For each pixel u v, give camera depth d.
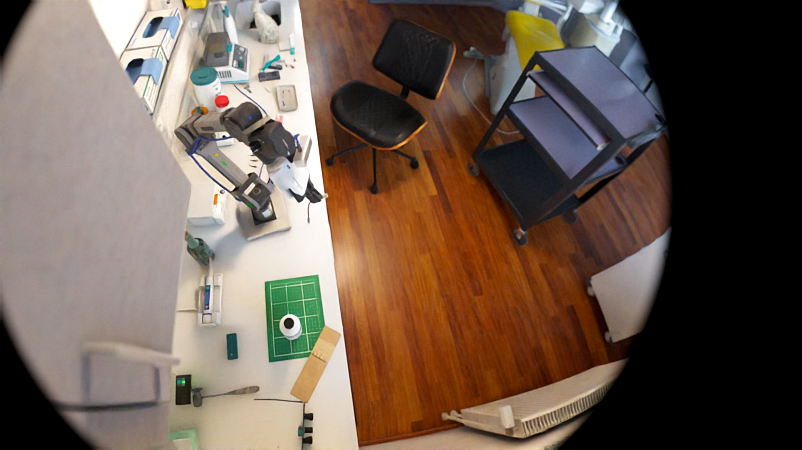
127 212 0.300
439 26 3.567
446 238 2.043
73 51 0.223
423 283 1.873
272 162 0.715
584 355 1.611
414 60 1.903
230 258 1.012
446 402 1.512
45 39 0.188
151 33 0.939
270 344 0.868
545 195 2.018
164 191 0.394
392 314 1.770
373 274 1.900
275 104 1.424
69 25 0.215
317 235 1.064
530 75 1.522
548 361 1.608
